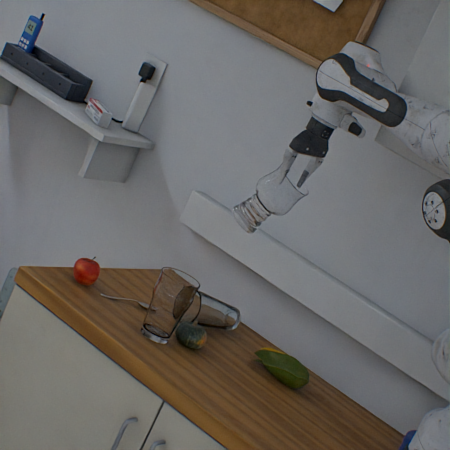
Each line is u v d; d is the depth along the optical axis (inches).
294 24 119.33
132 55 131.07
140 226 129.36
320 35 117.65
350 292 113.21
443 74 97.82
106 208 132.03
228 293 122.84
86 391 103.67
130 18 131.49
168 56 128.39
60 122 136.30
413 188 112.13
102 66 133.32
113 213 131.46
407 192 112.45
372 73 96.45
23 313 108.07
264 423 99.11
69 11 136.43
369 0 114.84
